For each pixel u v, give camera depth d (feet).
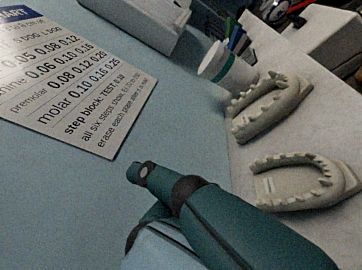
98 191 0.463
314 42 1.307
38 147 0.455
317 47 1.297
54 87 0.590
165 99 0.905
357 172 0.370
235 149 0.840
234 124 0.896
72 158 0.482
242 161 0.749
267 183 0.536
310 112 0.543
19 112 0.479
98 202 0.447
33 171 0.417
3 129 0.440
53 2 0.939
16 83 0.528
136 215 0.474
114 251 0.400
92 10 1.087
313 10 1.490
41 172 0.424
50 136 0.482
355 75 1.293
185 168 0.674
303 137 0.526
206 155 0.790
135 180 0.246
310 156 0.398
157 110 0.812
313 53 1.338
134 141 0.629
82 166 0.482
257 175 0.591
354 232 0.334
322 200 0.360
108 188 0.481
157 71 1.052
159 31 1.103
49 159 0.451
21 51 0.614
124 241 0.422
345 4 1.778
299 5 2.239
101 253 0.386
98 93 0.677
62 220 0.388
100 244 0.395
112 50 0.940
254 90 0.769
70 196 0.424
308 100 0.570
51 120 0.512
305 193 0.387
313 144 0.487
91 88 0.675
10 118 0.458
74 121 0.548
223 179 0.747
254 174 0.606
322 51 1.312
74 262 0.356
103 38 0.971
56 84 0.602
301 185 0.437
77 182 0.451
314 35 1.341
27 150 0.438
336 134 0.443
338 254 0.341
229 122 1.025
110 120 0.624
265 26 1.159
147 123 0.723
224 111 1.164
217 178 0.731
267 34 1.076
